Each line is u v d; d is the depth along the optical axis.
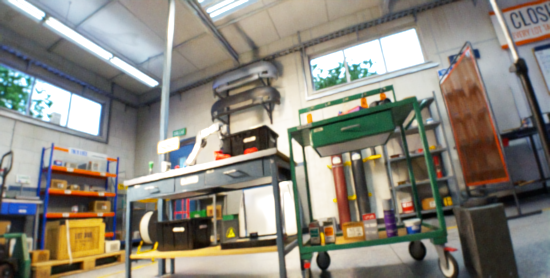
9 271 1.949
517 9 3.639
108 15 3.912
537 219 1.764
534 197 3.001
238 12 4.397
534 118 0.644
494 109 3.546
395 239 1.192
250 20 4.631
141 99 6.524
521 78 0.675
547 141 0.610
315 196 4.294
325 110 4.563
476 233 0.982
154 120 6.151
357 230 1.501
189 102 5.830
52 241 2.466
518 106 3.419
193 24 4.497
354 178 3.909
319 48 4.883
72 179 4.472
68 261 2.324
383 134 1.430
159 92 6.306
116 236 4.954
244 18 4.476
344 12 4.738
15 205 3.058
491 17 3.770
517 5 3.653
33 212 3.291
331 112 4.514
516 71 0.672
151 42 4.748
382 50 4.541
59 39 4.131
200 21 4.102
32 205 3.294
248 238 1.798
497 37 3.723
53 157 4.166
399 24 4.396
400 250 1.863
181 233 1.802
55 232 2.474
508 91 3.515
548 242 1.181
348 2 4.497
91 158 4.956
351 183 4.123
